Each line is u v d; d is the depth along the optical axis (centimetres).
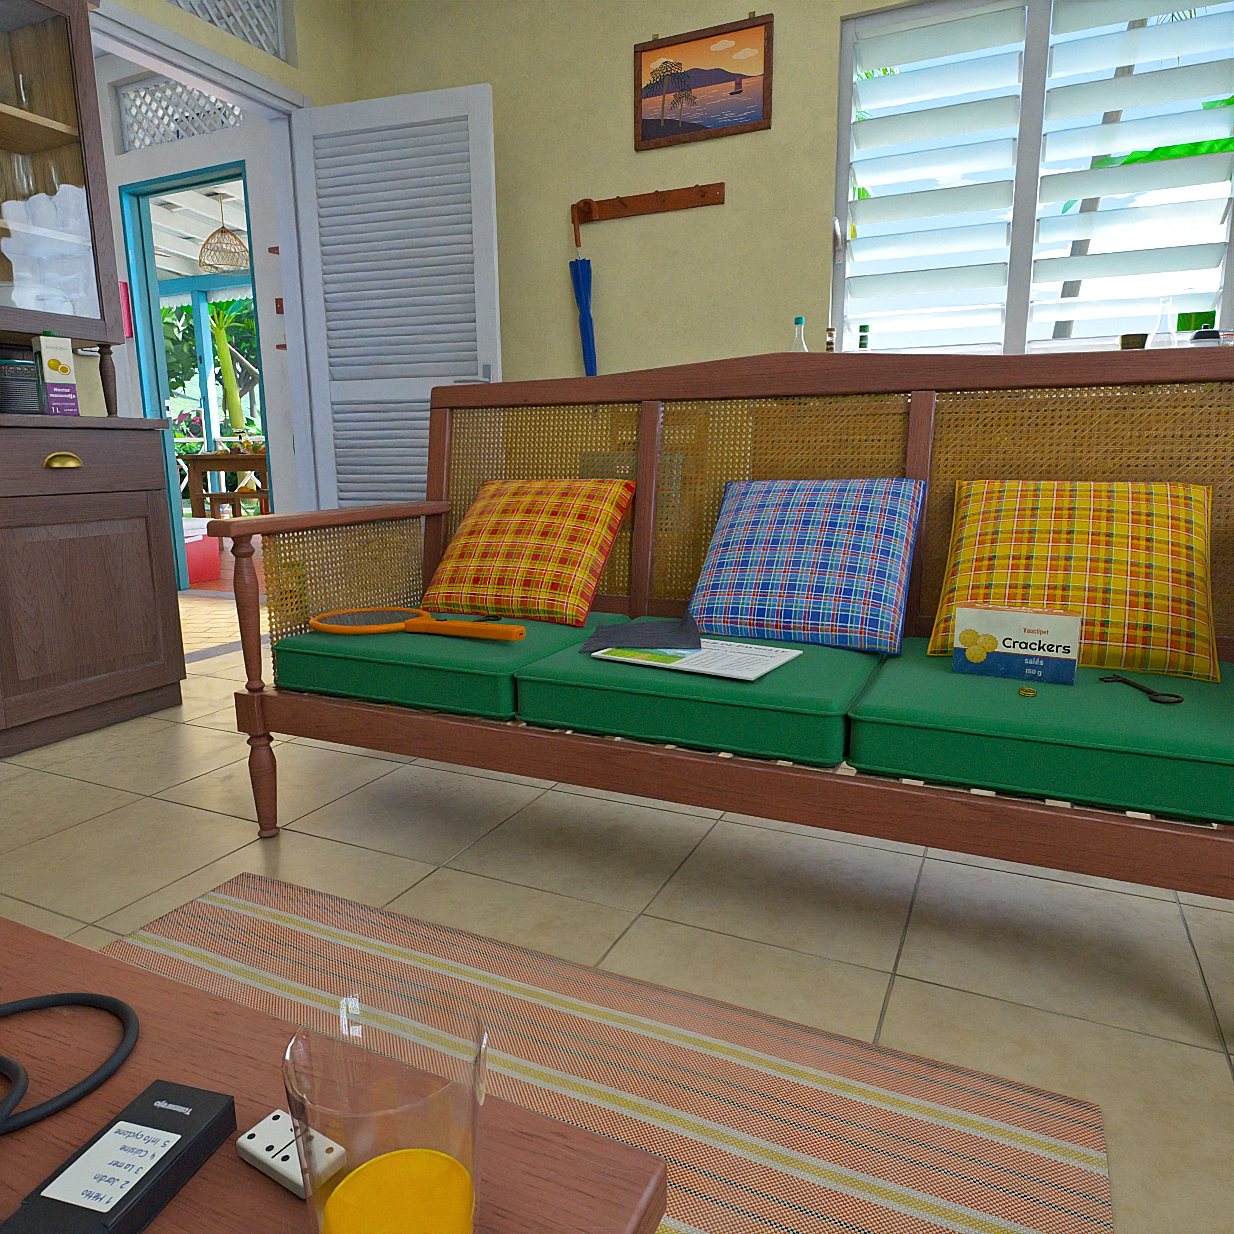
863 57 289.8
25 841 170.2
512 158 343.4
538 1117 41.6
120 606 239.7
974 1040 110.3
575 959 128.8
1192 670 125.8
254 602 162.1
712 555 164.6
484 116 316.0
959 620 128.3
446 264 332.2
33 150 244.1
